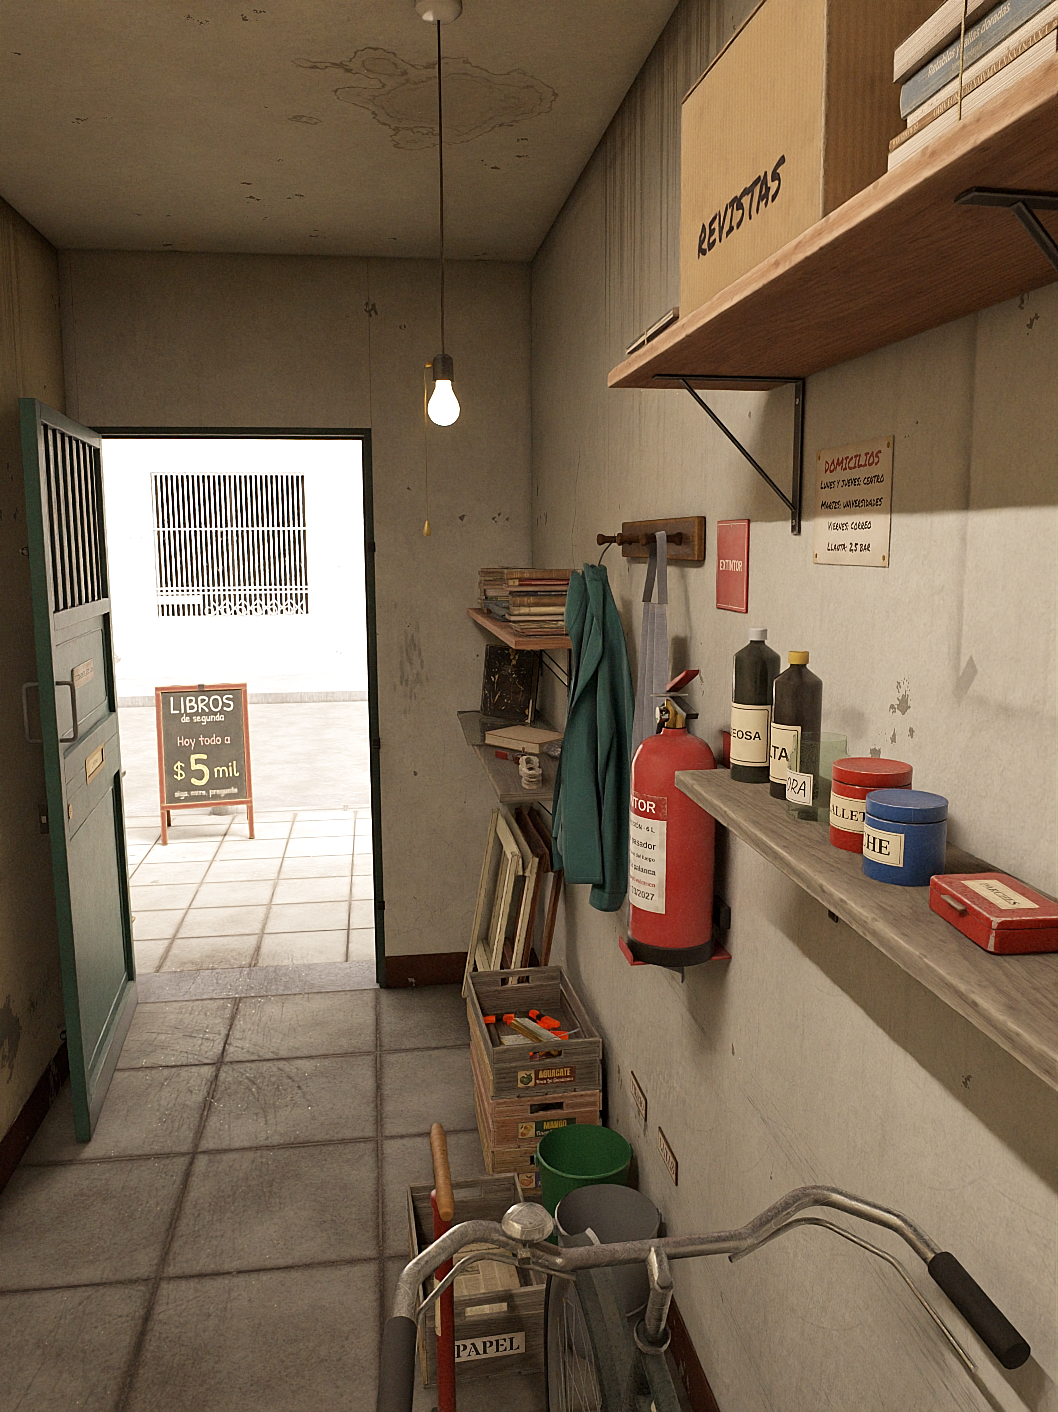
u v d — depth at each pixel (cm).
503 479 398.6
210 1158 302.7
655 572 205.8
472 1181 259.0
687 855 177.3
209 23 205.7
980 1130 107.6
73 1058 305.3
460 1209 259.5
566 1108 283.0
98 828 353.9
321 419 385.3
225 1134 315.3
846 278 91.1
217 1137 313.7
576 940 332.8
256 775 809.6
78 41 211.9
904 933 86.1
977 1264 108.4
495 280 387.3
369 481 391.1
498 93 240.4
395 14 203.2
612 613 239.2
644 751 179.0
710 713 193.1
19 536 318.9
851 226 76.3
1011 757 101.1
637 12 202.9
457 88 237.6
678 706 175.1
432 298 384.8
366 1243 265.5
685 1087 215.2
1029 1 63.8
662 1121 233.9
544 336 362.6
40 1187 287.9
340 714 1097.9
